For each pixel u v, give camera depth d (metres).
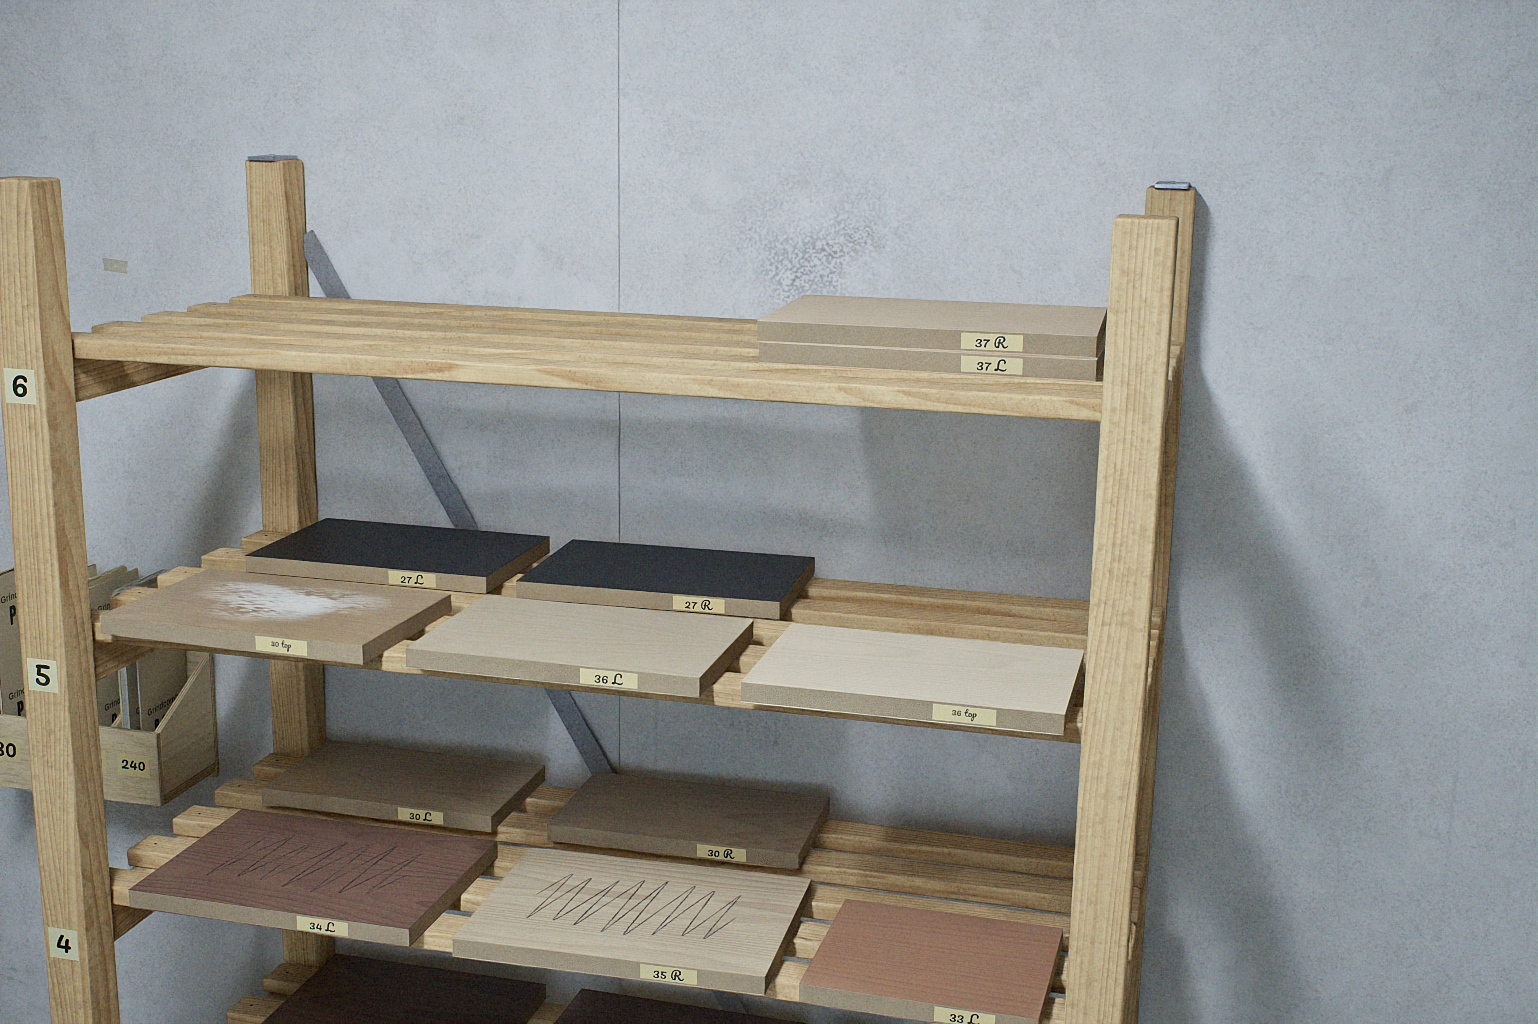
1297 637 1.803
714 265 1.871
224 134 1.978
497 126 1.897
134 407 2.081
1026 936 1.614
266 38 1.941
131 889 1.676
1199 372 1.771
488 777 1.958
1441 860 1.816
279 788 1.918
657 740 2.006
